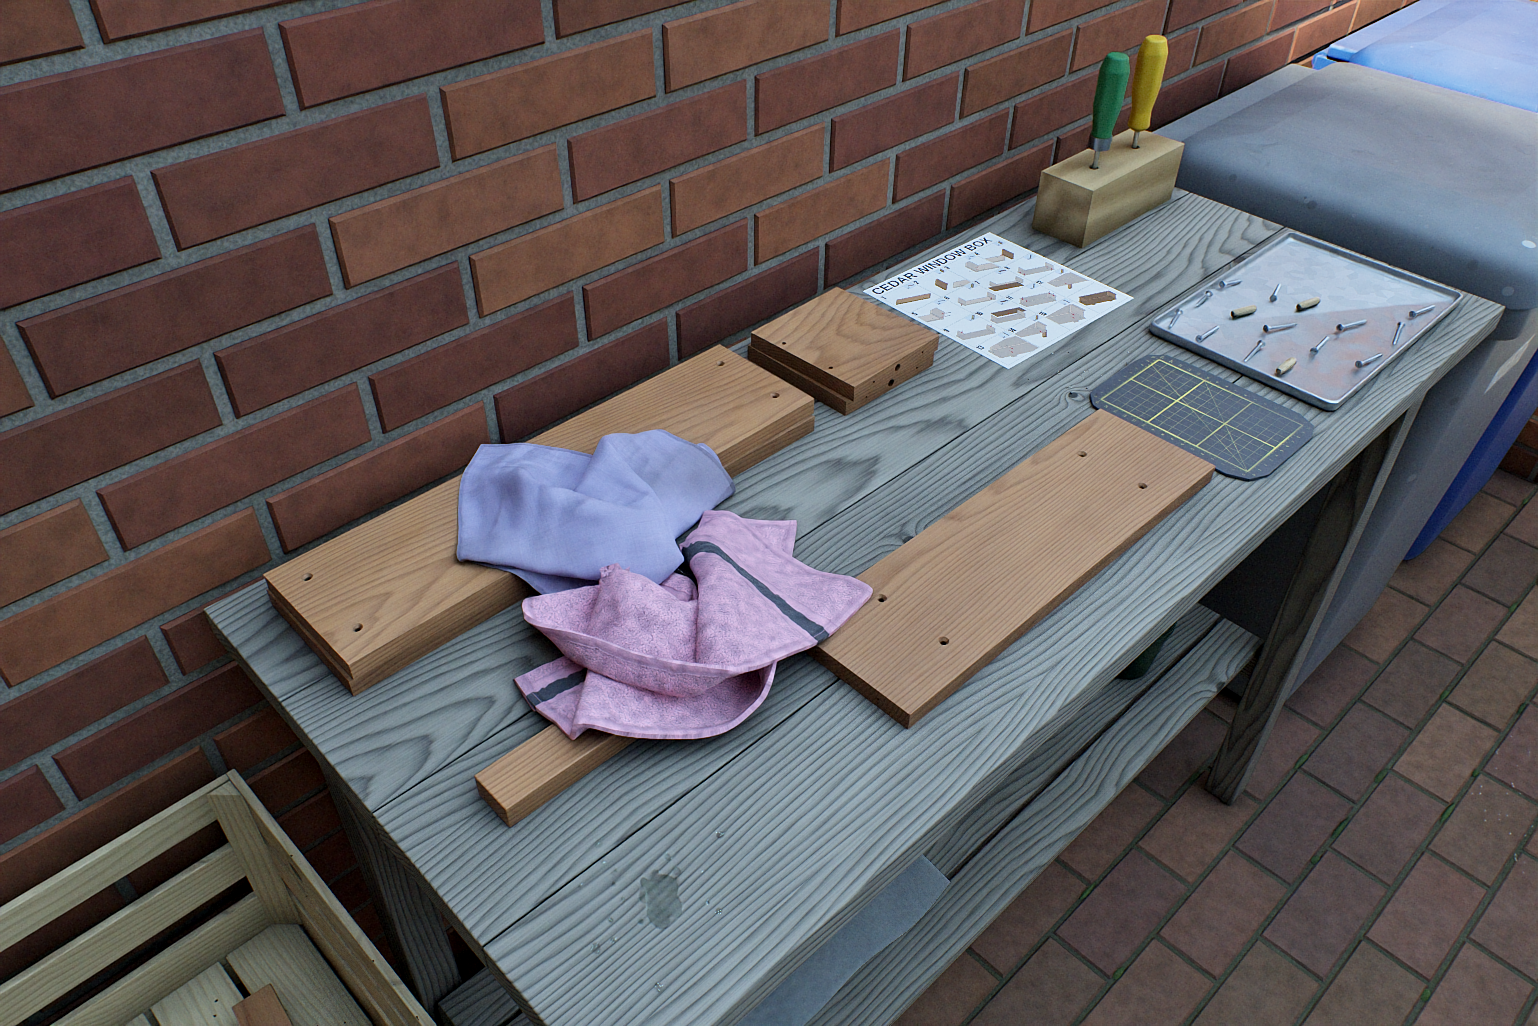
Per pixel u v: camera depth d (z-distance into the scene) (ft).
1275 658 5.170
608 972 2.163
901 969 4.084
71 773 2.998
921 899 4.290
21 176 2.267
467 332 3.220
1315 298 4.010
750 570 2.879
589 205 3.305
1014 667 2.751
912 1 3.827
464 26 2.766
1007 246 4.356
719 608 2.629
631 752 2.551
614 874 2.320
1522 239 4.238
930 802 2.458
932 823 2.419
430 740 2.571
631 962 2.179
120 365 2.579
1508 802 5.836
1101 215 4.337
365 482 3.206
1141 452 3.309
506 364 3.358
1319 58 6.100
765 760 2.537
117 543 2.793
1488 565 7.169
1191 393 3.611
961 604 2.836
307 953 3.578
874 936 4.175
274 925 3.648
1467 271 4.284
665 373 3.500
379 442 3.191
